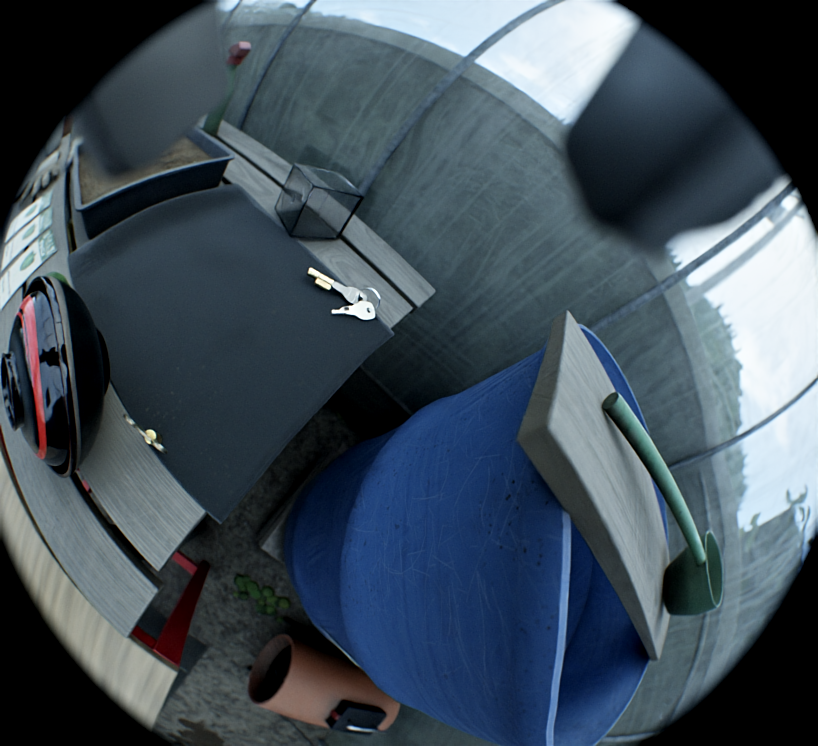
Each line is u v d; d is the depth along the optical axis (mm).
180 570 468
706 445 441
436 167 434
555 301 503
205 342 193
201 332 193
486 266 530
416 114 302
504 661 79
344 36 229
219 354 198
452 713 85
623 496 112
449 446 217
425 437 265
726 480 319
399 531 194
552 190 370
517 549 111
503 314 579
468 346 674
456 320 645
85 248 110
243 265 245
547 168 346
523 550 103
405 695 131
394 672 138
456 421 241
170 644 105
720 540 242
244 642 454
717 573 106
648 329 420
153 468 132
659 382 462
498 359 656
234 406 190
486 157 382
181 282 193
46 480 52
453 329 664
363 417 977
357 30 208
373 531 223
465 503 159
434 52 236
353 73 317
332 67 308
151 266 174
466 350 684
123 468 114
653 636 103
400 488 231
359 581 205
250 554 631
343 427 1025
